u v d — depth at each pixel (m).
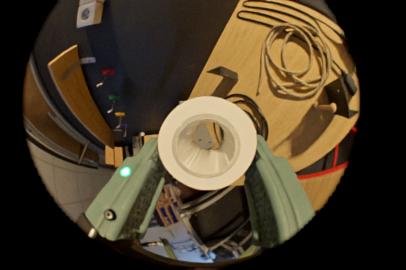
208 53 0.355
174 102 0.539
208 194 0.513
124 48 0.215
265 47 0.156
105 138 0.381
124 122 0.510
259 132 0.185
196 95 0.475
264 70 0.174
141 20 0.169
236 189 0.472
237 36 0.229
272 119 0.160
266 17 0.115
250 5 0.137
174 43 0.277
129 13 0.132
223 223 0.202
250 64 0.210
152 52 0.274
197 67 0.399
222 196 0.415
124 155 0.715
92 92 0.254
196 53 0.339
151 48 0.261
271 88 0.162
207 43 0.314
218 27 0.263
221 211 0.301
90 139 0.491
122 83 0.312
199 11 0.199
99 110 0.343
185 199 0.625
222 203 0.362
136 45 0.229
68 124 0.232
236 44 0.240
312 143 0.051
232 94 0.270
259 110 0.186
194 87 0.492
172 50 0.297
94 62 0.181
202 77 0.425
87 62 0.158
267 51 0.146
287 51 0.104
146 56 0.277
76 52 0.097
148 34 0.217
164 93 0.455
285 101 0.130
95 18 0.067
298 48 0.074
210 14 0.213
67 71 0.079
